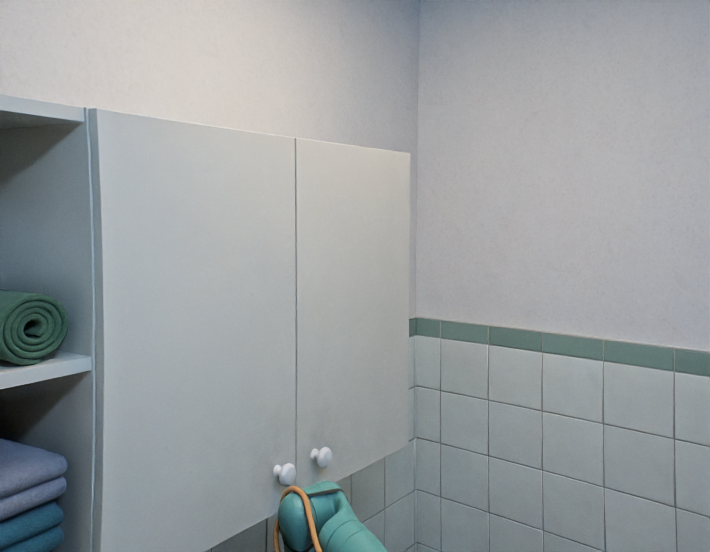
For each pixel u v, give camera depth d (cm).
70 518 92.2
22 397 98.6
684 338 159.1
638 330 164.8
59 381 92.9
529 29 177.6
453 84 191.4
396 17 188.0
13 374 81.0
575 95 171.1
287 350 113.5
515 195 181.6
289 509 100.6
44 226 93.4
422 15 196.5
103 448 87.7
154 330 92.5
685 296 158.5
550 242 176.4
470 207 189.8
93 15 117.9
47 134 91.5
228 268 102.4
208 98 137.1
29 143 94.2
